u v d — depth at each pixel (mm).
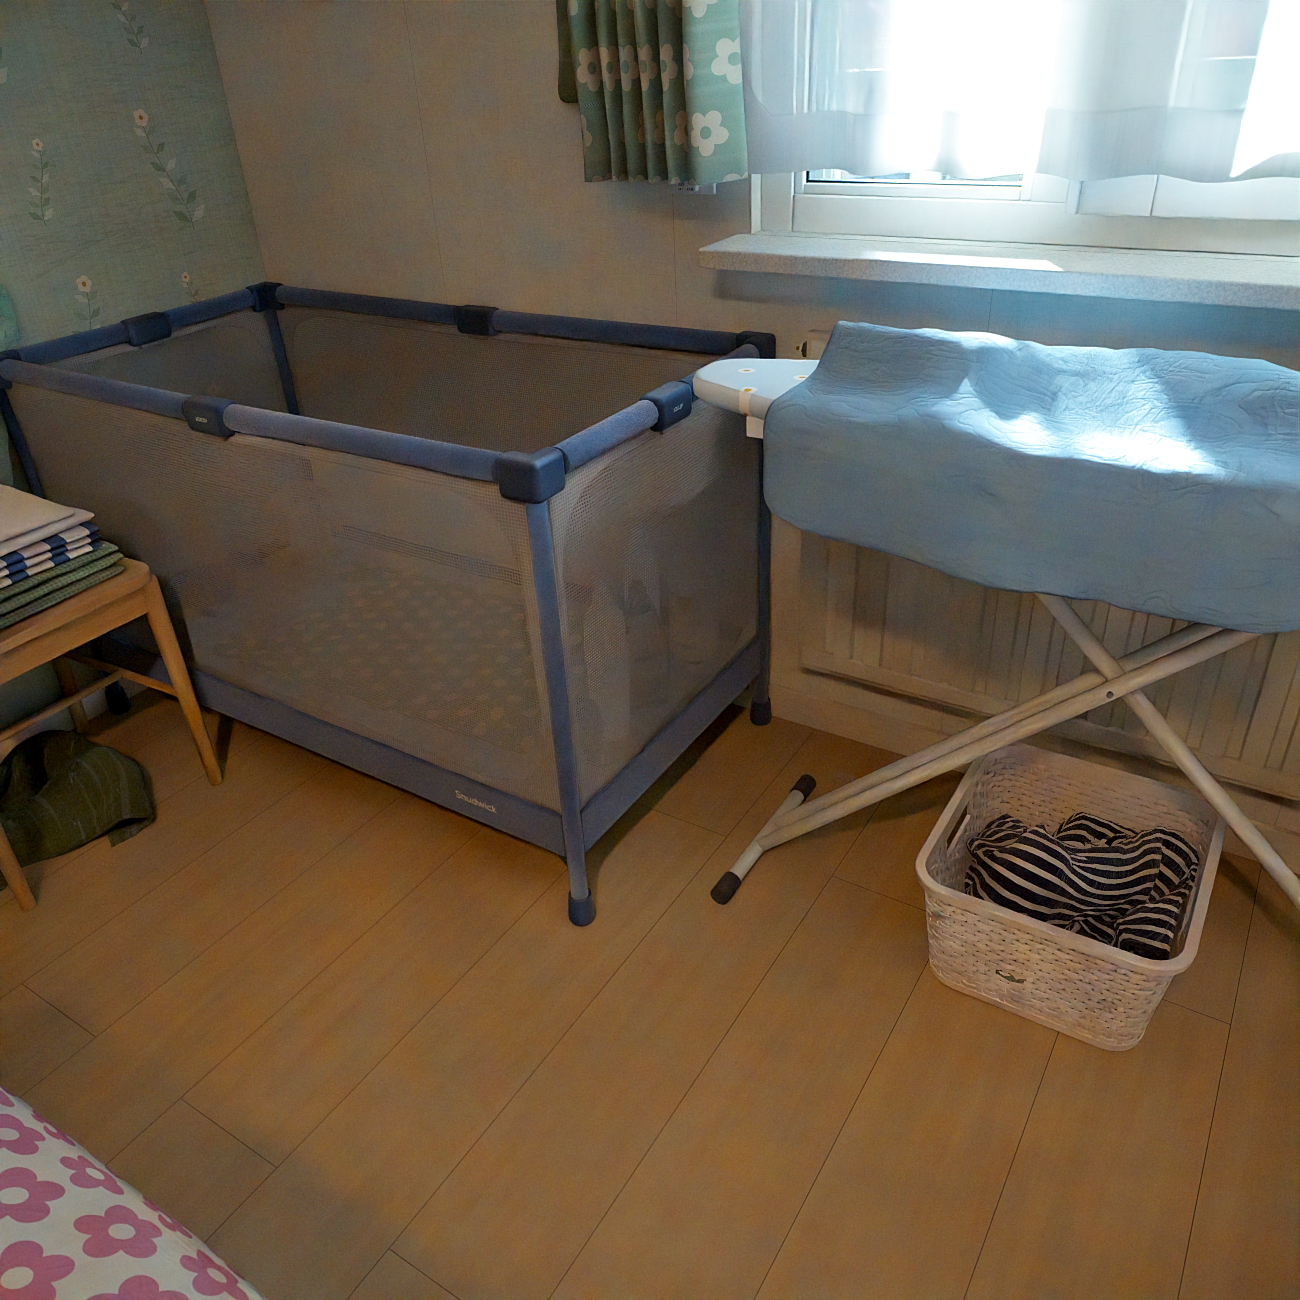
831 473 1179
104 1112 1372
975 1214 1195
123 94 1953
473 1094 1366
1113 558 1029
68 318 1966
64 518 1652
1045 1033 1400
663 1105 1337
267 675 1833
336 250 2152
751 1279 1147
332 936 1621
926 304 1547
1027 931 1312
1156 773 1691
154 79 1995
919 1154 1262
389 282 2113
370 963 1569
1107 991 1310
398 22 1821
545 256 1877
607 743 1566
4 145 1805
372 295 2155
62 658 2044
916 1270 1146
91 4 1869
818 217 1606
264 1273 1180
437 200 1952
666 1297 1135
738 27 1425
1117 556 1026
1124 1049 1366
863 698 1943
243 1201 1255
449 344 2061
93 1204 758
